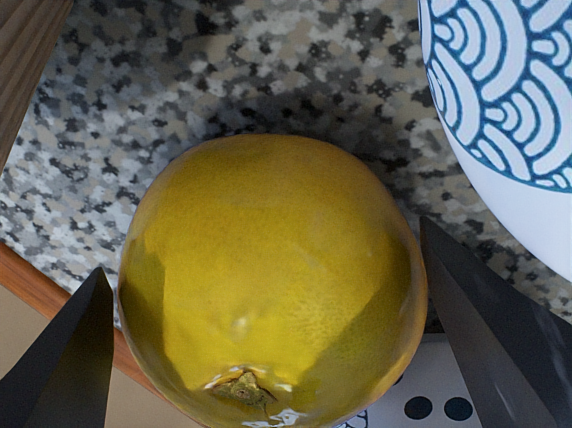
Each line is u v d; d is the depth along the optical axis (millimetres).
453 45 99
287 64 204
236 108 215
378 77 202
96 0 199
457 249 171
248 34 200
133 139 227
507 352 137
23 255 267
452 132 110
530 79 96
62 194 245
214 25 199
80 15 202
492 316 148
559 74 93
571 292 242
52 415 151
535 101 98
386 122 211
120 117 222
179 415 1520
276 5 193
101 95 218
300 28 196
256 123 217
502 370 143
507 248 234
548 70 94
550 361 133
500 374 145
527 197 110
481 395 162
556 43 91
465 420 216
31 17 139
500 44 95
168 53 206
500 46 95
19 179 244
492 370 150
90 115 223
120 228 251
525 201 111
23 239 262
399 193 226
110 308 191
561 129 99
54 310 279
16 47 131
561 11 88
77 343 166
